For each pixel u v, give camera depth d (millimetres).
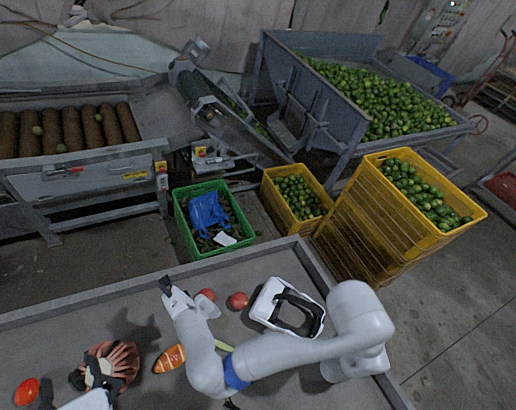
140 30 2352
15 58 2170
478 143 3976
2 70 2191
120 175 1631
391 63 3219
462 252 2489
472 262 2431
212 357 511
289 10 2787
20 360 853
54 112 1874
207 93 1752
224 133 1871
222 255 1144
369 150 2044
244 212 2326
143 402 841
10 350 864
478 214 1438
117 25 2306
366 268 1737
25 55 2184
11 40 2034
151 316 1005
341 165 2039
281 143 2530
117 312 992
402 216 1409
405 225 1408
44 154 1618
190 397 870
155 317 1005
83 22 2292
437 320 1996
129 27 2324
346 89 2238
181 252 1977
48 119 1804
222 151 1902
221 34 2694
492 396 1720
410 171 1665
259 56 2678
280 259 1264
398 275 1892
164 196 1955
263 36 2538
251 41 2836
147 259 1895
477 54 4813
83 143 1765
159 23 2351
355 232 1752
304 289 1188
